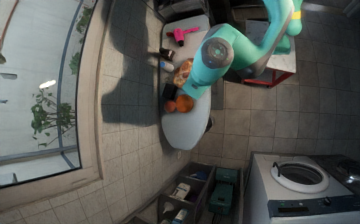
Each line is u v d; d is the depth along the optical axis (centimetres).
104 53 52.2
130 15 64.1
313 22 78.6
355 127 54.8
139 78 79.1
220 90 150.8
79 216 38.3
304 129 103.4
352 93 57.5
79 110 46.4
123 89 67.8
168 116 88.6
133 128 76.6
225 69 24.0
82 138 47.8
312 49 89.1
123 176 68.3
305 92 101.8
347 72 59.7
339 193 24.1
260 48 24.3
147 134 89.3
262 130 131.1
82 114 47.8
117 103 64.6
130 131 74.3
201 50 23.3
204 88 36.8
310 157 90.4
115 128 64.0
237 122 146.1
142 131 84.3
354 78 53.0
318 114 92.5
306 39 91.5
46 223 22.0
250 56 25.3
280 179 61.0
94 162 53.4
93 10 43.8
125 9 59.5
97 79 52.6
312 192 37.7
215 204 100.1
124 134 69.9
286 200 42.0
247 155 139.6
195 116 79.2
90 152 51.2
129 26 65.3
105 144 58.1
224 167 153.7
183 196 107.1
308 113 100.5
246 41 25.0
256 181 87.3
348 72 58.6
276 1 15.1
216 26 26.5
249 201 91.7
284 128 117.3
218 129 157.9
